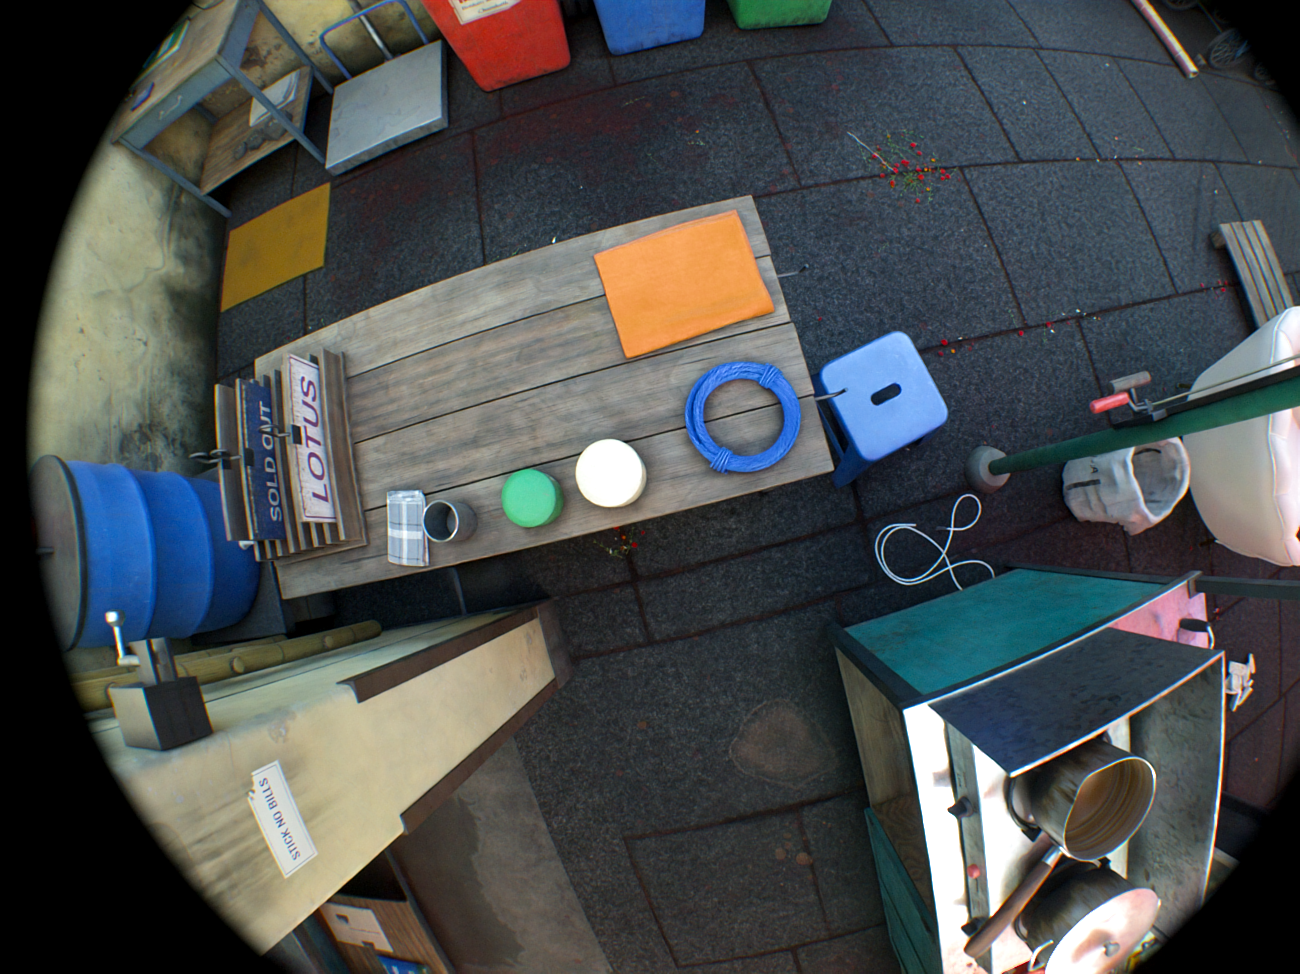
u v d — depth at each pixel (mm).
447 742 844
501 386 955
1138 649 675
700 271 966
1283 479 981
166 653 359
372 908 1318
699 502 925
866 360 1459
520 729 1642
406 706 767
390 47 1911
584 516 926
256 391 850
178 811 285
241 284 1855
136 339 1351
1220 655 523
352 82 1854
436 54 1850
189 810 299
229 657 739
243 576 1270
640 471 860
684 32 1866
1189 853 530
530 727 1642
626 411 945
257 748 432
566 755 1629
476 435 946
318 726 550
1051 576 1338
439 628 1383
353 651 1109
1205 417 723
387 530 929
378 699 701
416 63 1849
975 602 1376
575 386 952
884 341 1464
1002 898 681
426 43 1867
